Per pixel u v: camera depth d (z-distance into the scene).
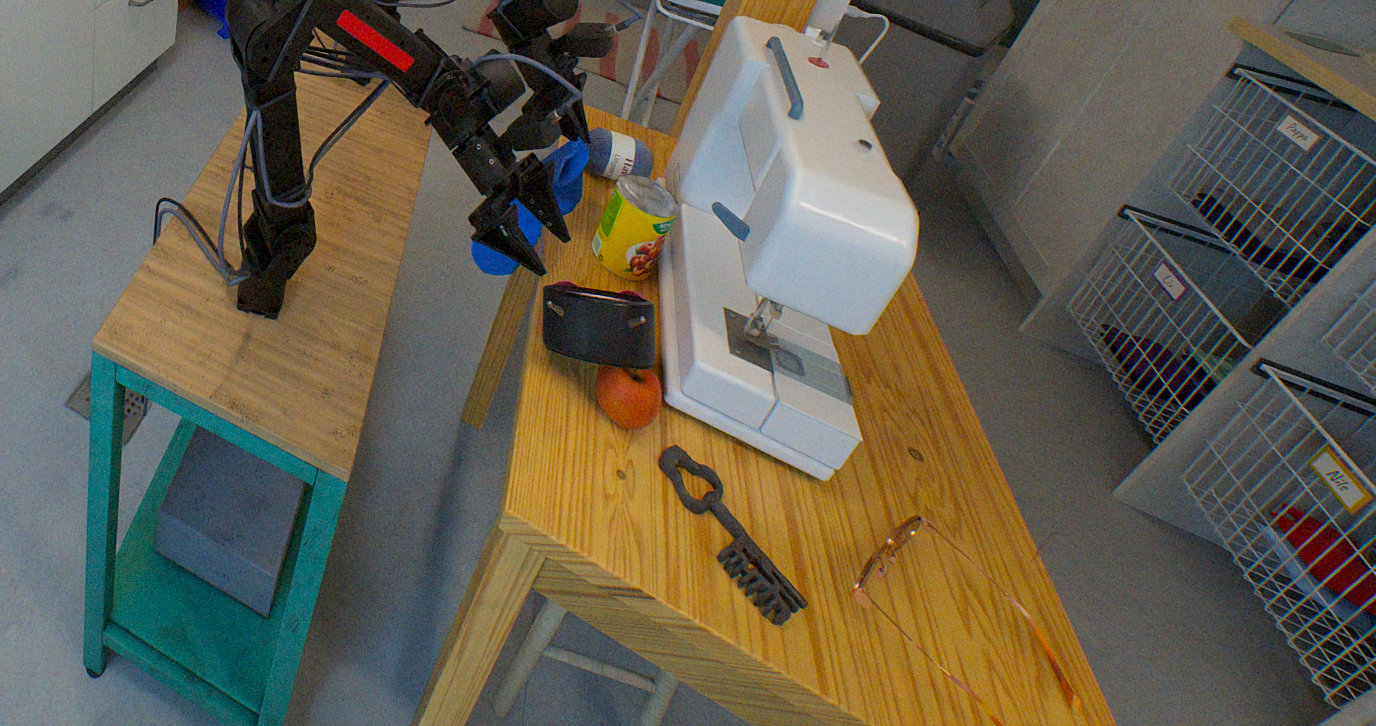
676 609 0.634
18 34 1.719
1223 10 1.752
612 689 1.222
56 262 1.827
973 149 2.491
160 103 2.437
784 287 0.703
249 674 1.052
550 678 1.225
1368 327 1.359
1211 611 1.454
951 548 0.710
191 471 1.181
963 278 2.201
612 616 0.709
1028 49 2.372
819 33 0.919
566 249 0.992
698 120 0.998
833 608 0.650
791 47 0.908
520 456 0.734
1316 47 1.541
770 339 0.785
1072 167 2.056
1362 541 1.461
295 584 0.853
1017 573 0.697
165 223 1.984
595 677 1.234
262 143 0.764
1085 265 1.921
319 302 0.929
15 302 1.713
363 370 0.854
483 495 1.470
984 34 2.034
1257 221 1.577
